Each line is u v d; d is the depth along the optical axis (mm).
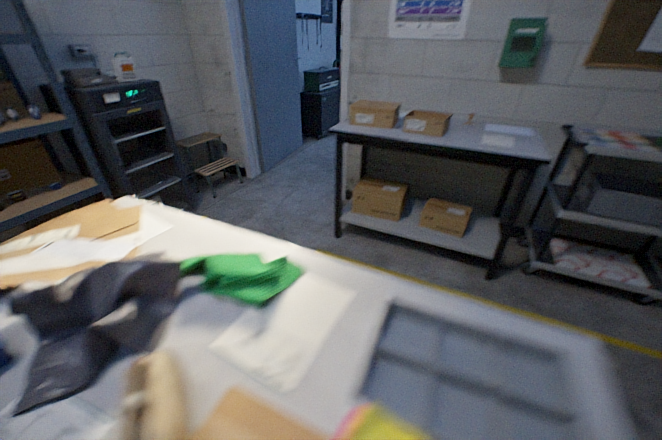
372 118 1733
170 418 299
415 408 385
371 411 340
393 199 1943
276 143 3235
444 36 1768
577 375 428
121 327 426
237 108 2654
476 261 1955
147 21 2190
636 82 1526
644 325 1538
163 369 341
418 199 2295
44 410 381
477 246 1798
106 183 1933
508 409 385
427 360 441
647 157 1272
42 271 574
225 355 448
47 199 1584
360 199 2038
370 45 1962
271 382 414
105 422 370
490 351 455
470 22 1687
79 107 1646
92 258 624
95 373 424
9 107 1432
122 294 476
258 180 2975
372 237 2171
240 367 433
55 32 1745
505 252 2038
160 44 2316
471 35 1714
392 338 472
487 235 1896
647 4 1377
